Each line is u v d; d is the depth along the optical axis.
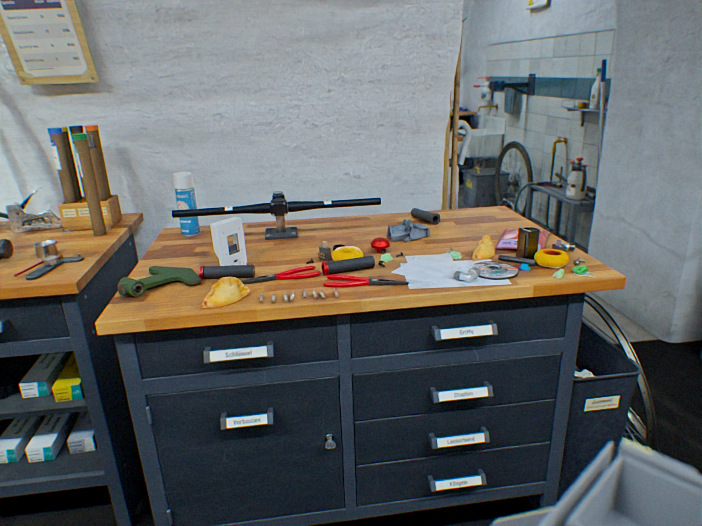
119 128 1.826
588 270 1.272
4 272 1.379
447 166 2.143
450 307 1.222
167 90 1.782
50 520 1.661
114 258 1.656
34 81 1.665
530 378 1.327
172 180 1.949
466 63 6.161
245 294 1.184
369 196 2.090
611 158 2.917
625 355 1.507
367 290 1.196
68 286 1.297
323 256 1.382
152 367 1.168
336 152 1.985
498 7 5.185
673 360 2.442
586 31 3.754
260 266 1.365
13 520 1.665
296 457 1.309
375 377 1.260
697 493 0.367
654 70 2.524
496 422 1.361
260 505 1.345
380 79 1.864
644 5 2.558
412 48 1.813
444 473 1.396
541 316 1.267
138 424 1.211
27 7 1.528
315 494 1.358
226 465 1.287
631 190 2.770
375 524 1.612
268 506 1.350
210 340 1.165
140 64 1.723
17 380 1.639
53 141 1.652
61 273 1.359
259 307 1.127
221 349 1.148
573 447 1.500
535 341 1.289
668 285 2.553
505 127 5.155
